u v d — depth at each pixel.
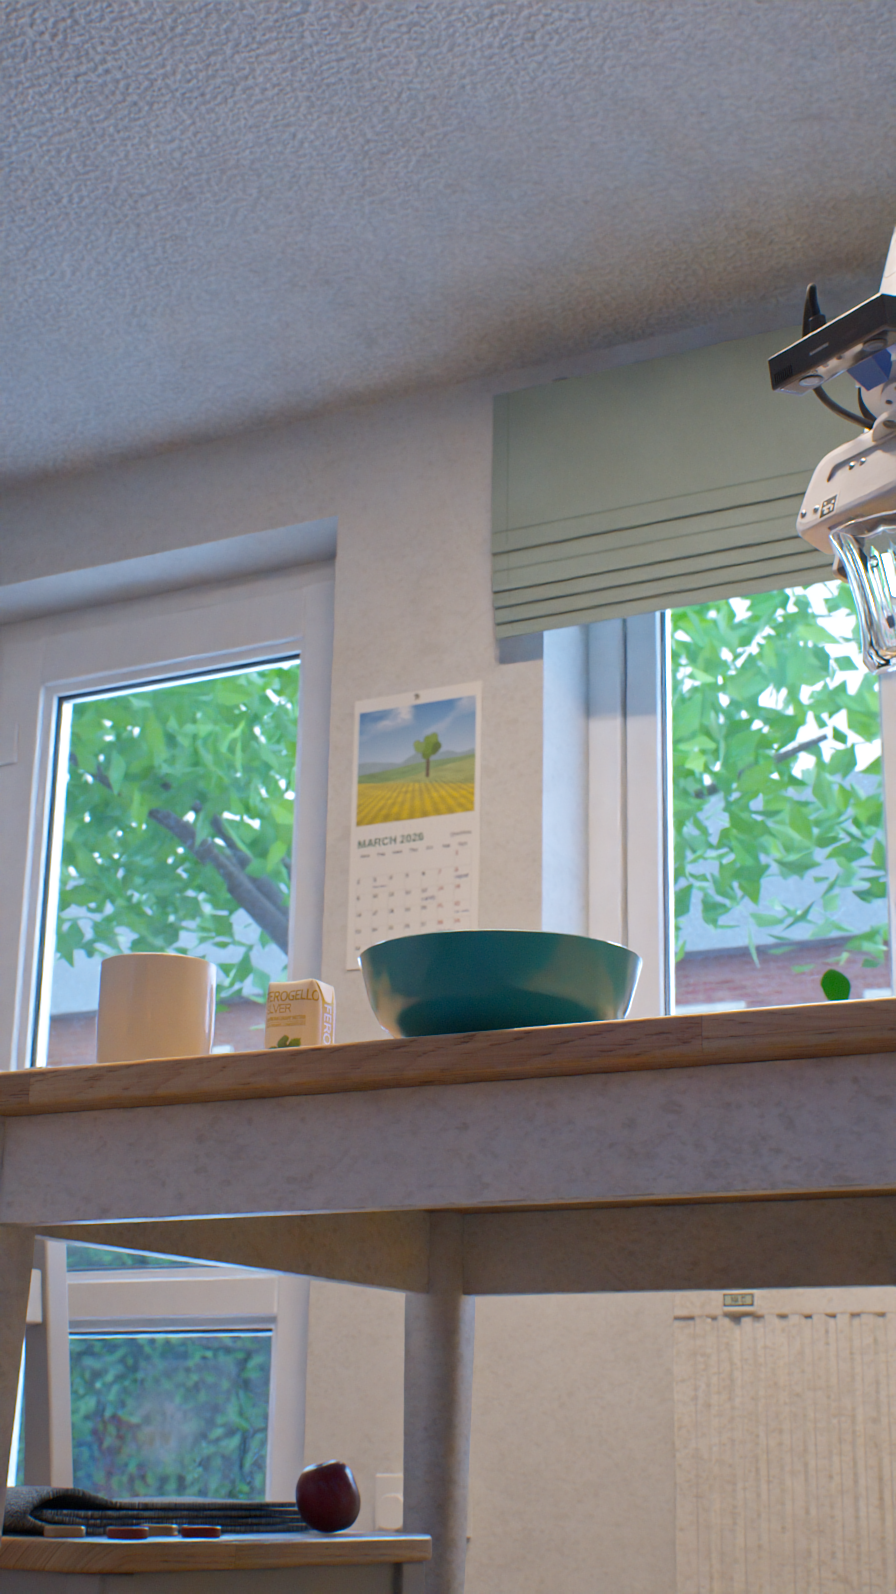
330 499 3.936
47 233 3.421
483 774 3.625
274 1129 1.376
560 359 3.781
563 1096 1.288
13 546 4.277
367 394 3.916
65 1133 1.452
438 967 1.331
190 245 3.448
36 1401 2.035
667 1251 1.893
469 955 1.325
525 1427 3.277
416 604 3.783
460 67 2.999
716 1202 1.878
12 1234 1.471
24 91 3.068
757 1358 3.003
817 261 3.462
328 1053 1.336
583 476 3.593
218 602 4.204
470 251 3.451
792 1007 1.203
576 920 3.605
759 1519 2.940
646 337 3.702
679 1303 3.072
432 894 3.604
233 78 3.032
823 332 1.634
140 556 4.114
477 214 3.349
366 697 3.780
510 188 3.280
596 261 3.473
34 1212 1.447
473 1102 1.315
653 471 3.532
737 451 3.468
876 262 3.462
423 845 3.638
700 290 3.553
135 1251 1.625
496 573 3.628
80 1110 1.450
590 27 2.911
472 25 2.912
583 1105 1.280
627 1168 1.256
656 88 3.037
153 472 4.156
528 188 3.279
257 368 3.830
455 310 3.627
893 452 1.640
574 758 3.681
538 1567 3.208
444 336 3.711
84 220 3.384
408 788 3.683
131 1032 1.549
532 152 3.189
